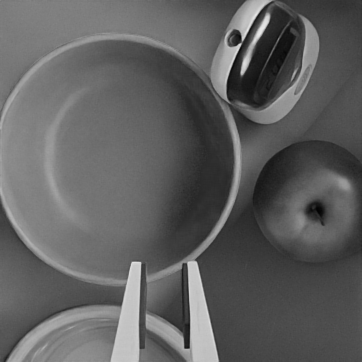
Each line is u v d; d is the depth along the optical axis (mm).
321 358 429
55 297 445
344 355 427
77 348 436
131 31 428
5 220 445
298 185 366
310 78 418
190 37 424
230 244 430
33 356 431
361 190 367
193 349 239
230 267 431
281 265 428
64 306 444
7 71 438
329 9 414
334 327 427
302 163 369
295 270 427
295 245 373
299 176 366
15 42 436
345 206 363
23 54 436
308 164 368
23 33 435
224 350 435
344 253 376
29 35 435
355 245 374
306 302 427
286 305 429
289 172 370
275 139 423
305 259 381
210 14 422
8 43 437
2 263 447
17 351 418
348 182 365
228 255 431
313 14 415
